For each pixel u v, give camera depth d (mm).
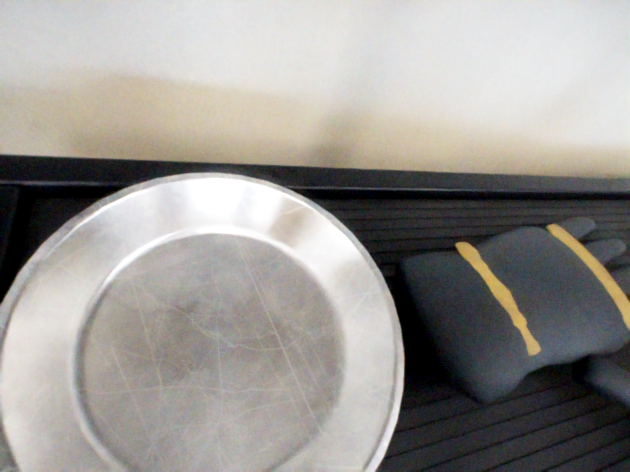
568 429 182
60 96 197
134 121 221
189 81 206
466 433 165
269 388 145
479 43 228
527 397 185
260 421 138
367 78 232
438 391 172
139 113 217
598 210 310
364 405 139
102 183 170
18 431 100
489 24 218
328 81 228
